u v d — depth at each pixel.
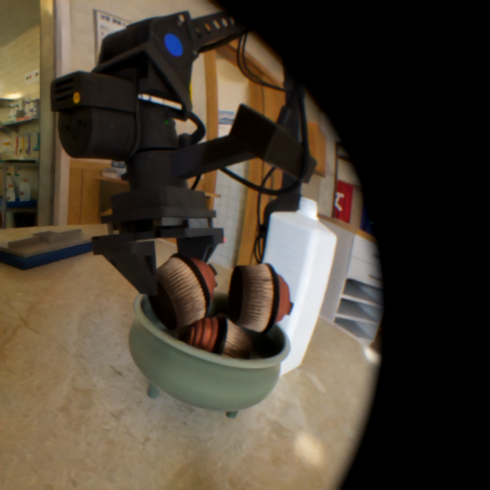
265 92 1.590
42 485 0.209
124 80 0.211
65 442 0.246
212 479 0.196
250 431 0.233
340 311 1.525
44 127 1.337
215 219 2.843
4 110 3.429
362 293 1.505
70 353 0.360
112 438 0.247
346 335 0.378
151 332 0.240
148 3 1.089
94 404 0.285
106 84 0.206
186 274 0.253
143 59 0.196
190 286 0.250
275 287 0.216
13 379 0.319
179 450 0.228
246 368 0.191
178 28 0.181
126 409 0.277
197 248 0.289
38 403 0.288
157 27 0.178
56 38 1.078
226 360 0.195
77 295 0.502
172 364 0.228
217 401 0.207
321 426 0.214
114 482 0.208
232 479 0.191
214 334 0.242
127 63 0.228
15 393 0.300
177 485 0.198
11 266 0.619
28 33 2.525
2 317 0.435
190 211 0.246
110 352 0.362
